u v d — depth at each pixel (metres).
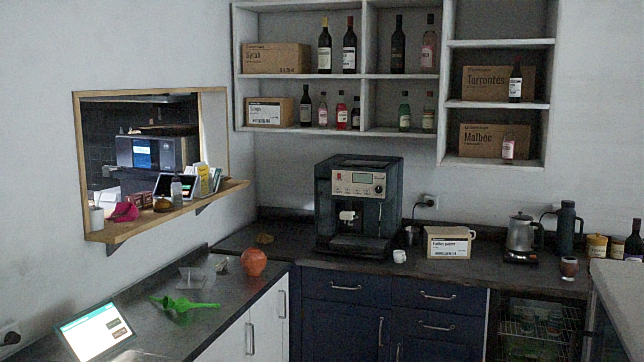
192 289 2.334
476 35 2.805
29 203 1.720
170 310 2.123
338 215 2.731
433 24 2.864
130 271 2.239
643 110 2.634
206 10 2.690
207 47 2.722
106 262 2.092
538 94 2.763
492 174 2.923
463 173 2.972
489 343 2.502
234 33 2.920
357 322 2.675
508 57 2.776
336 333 2.725
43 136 1.757
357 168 2.612
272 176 3.353
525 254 2.672
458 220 3.030
